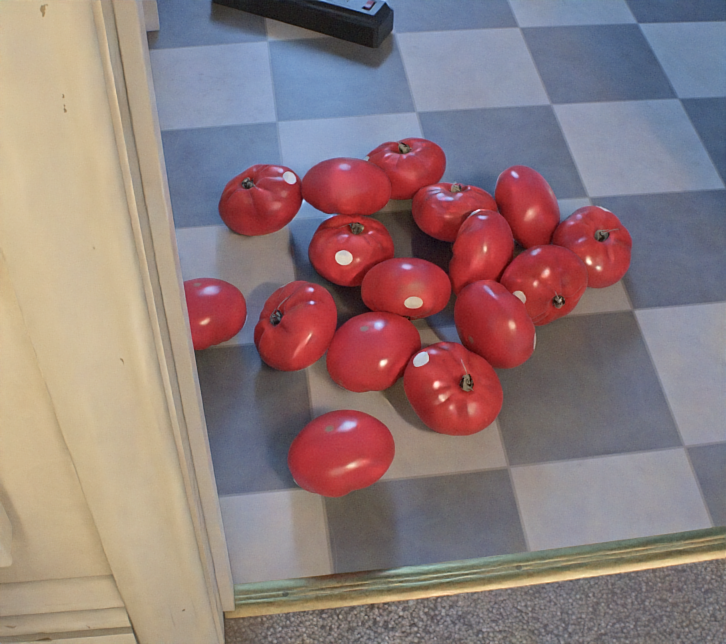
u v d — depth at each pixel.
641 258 1.326
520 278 1.181
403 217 1.365
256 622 1.000
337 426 1.064
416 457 1.127
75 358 0.606
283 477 1.108
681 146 1.473
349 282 1.238
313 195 1.268
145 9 1.600
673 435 1.150
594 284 1.254
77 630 0.869
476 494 1.098
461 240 1.206
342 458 1.040
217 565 0.932
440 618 1.006
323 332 1.146
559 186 1.410
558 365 1.211
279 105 1.512
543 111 1.515
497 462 1.124
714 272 1.313
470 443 1.140
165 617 0.876
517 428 1.153
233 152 1.443
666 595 1.023
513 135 1.478
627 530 1.072
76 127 0.493
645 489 1.104
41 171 0.502
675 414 1.168
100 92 0.481
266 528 1.068
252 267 1.303
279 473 1.111
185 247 1.324
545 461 1.126
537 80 1.564
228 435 1.141
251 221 1.288
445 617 1.007
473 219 1.213
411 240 1.338
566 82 1.563
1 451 0.699
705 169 1.442
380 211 1.372
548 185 1.302
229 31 1.633
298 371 1.200
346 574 1.034
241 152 1.443
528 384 1.193
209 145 1.452
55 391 0.627
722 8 1.715
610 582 1.033
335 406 1.169
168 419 0.680
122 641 0.893
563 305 1.208
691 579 1.035
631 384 1.195
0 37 0.442
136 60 0.527
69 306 0.574
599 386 1.193
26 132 0.483
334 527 1.070
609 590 1.027
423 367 1.108
